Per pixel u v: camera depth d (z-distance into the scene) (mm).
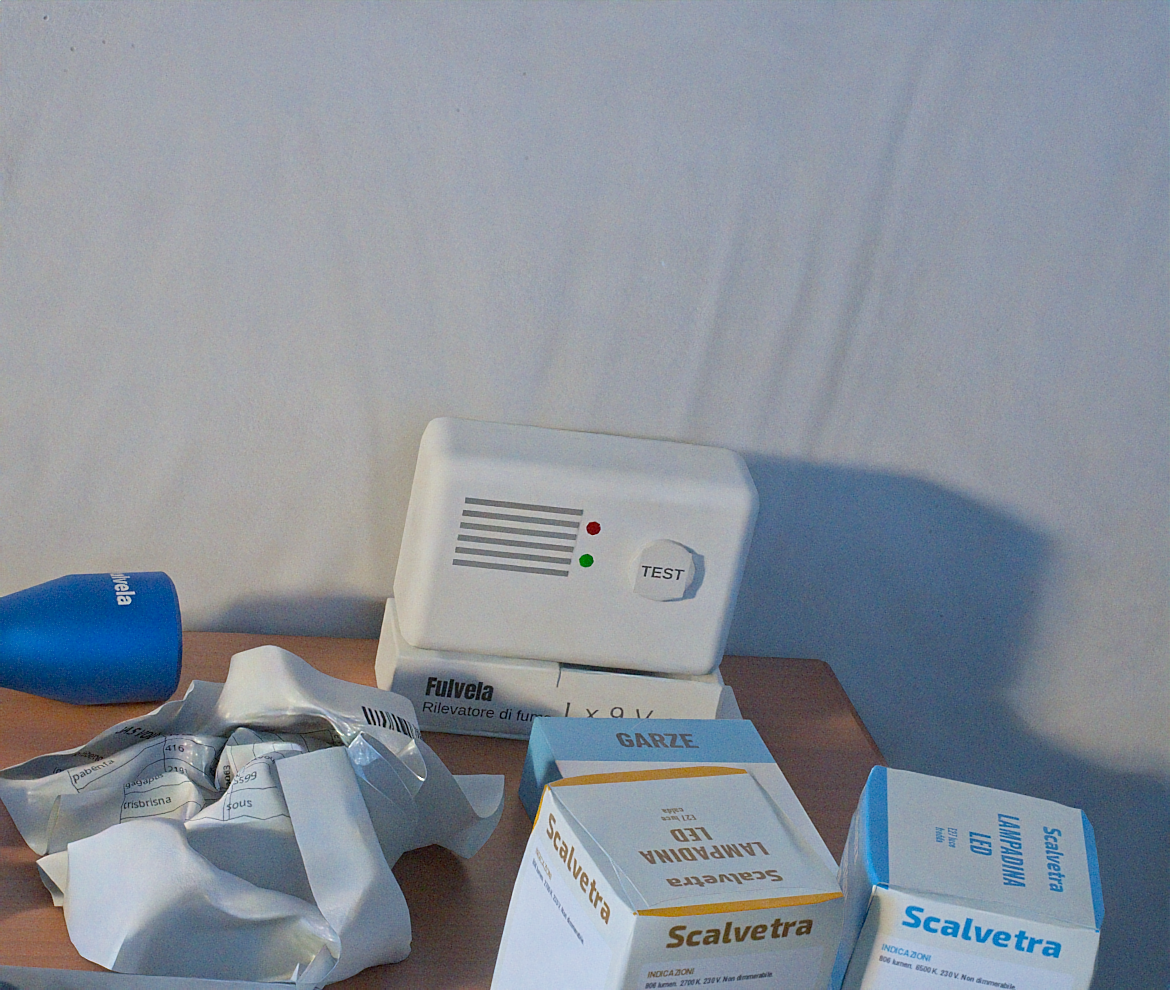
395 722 938
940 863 778
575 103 990
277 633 1063
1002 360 1077
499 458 975
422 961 897
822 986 767
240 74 962
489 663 1003
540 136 993
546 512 978
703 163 1010
